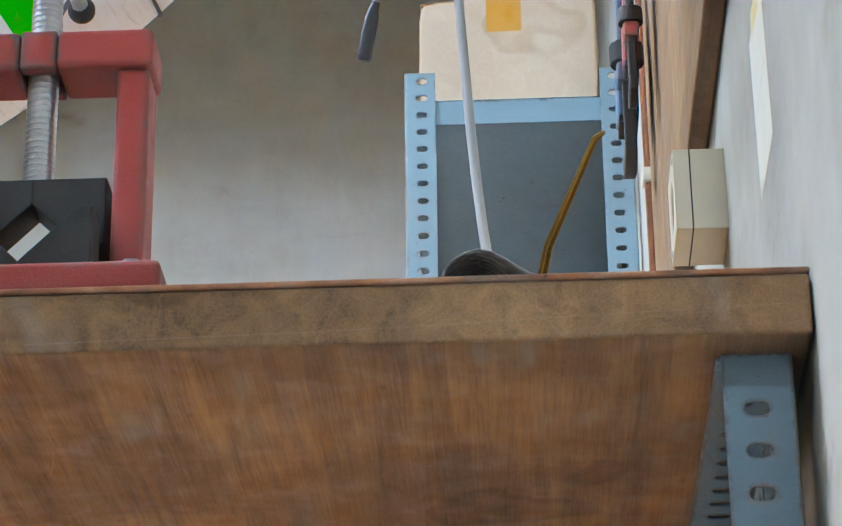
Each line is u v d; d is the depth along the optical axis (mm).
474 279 1405
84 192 1504
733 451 1387
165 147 4777
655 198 2576
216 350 1397
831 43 1283
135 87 1527
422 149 3428
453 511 1645
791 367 1407
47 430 1505
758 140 1670
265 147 4767
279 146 4767
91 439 1519
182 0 4911
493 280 1404
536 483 1599
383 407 1477
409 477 1586
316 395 1459
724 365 1409
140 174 1503
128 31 1540
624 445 1539
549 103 3298
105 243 1496
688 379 1444
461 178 3508
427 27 3449
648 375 1438
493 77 3407
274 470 1572
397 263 4654
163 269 4669
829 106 1298
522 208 3596
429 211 3234
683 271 1401
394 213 4697
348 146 4760
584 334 1389
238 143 4773
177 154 4769
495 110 3297
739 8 1780
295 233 4689
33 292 1413
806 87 1395
